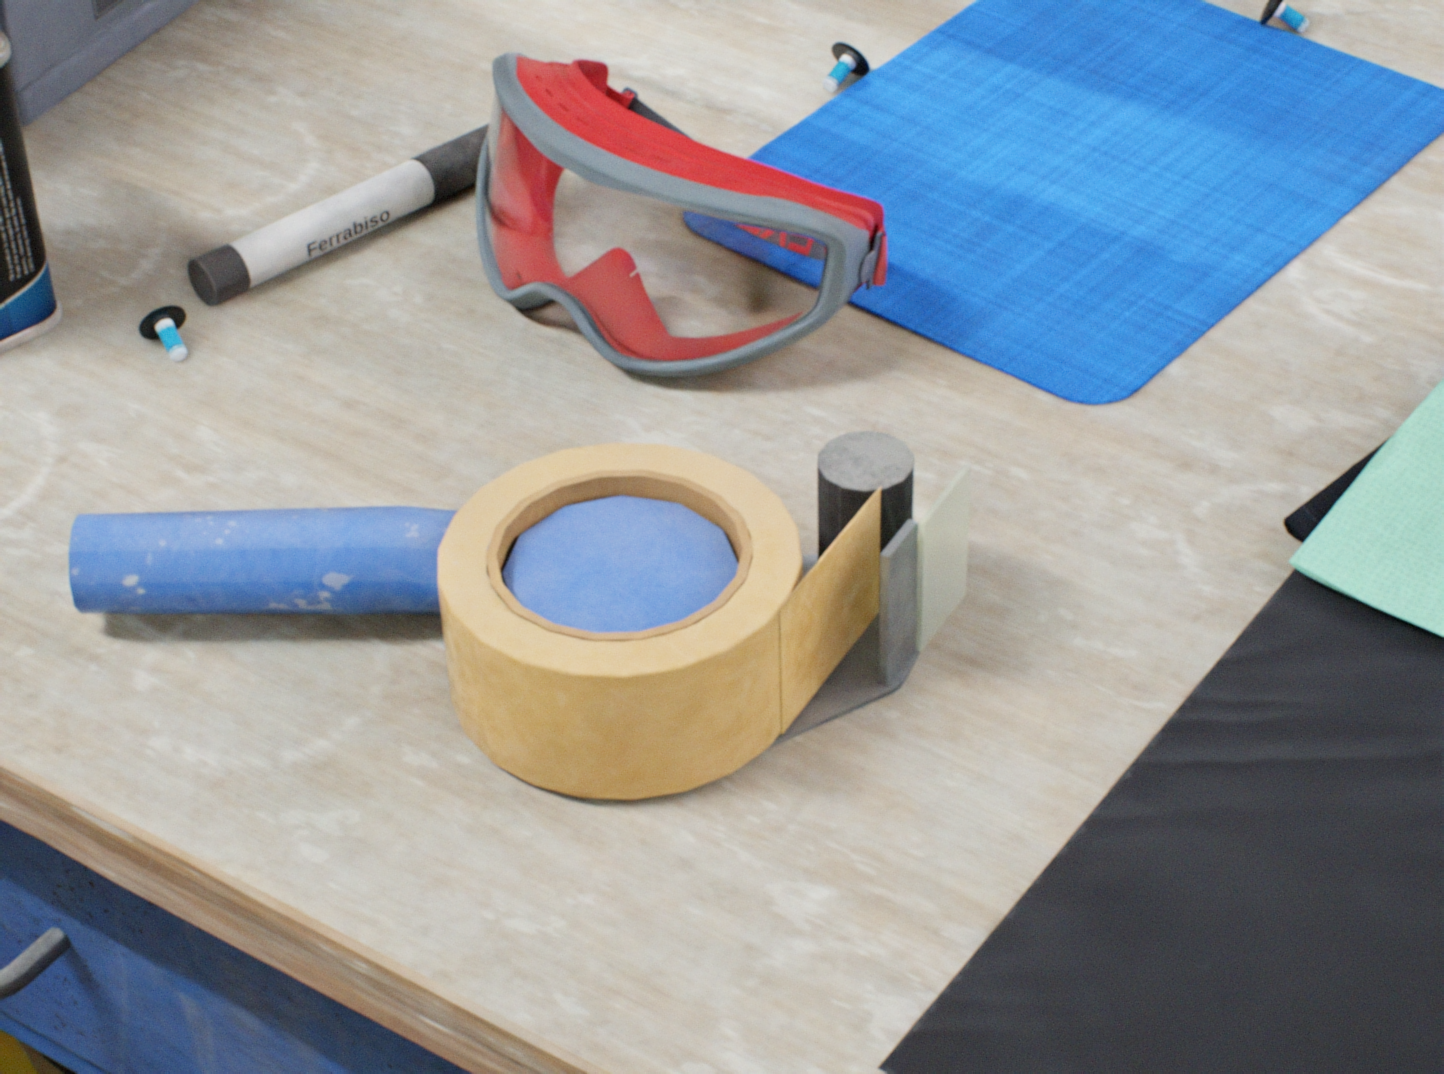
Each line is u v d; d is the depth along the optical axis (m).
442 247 1.109
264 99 1.186
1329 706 0.916
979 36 1.204
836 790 0.897
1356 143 1.140
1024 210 1.113
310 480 1.011
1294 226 1.101
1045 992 0.835
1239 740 0.906
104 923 1.001
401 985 0.853
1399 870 0.865
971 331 1.059
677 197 1.006
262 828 0.891
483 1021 0.838
